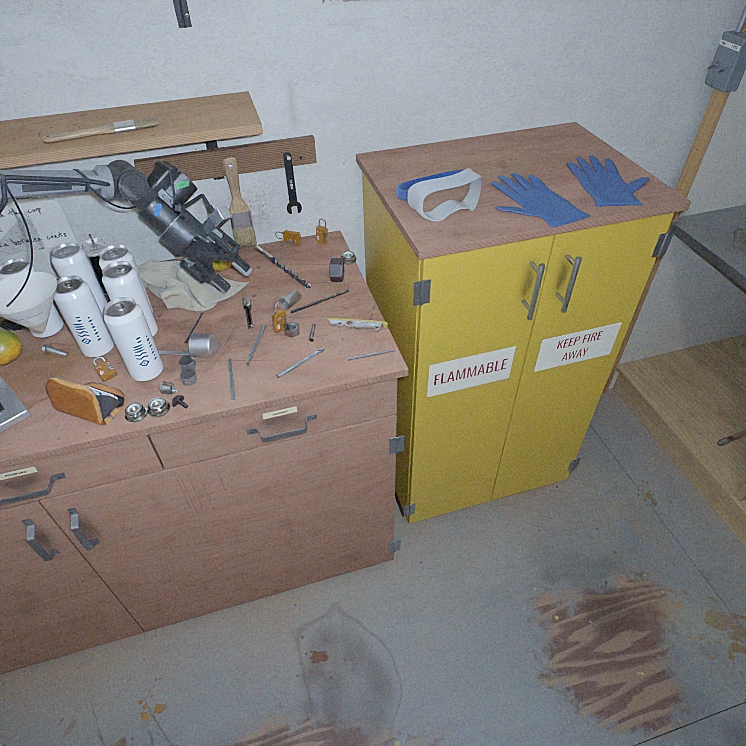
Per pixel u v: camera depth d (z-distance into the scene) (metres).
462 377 1.354
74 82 1.098
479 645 1.584
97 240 1.274
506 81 1.347
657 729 1.431
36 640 1.425
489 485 1.759
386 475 1.370
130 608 1.450
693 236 1.645
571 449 1.753
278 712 1.476
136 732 1.450
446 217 1.130
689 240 1.657
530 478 1.805
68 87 1.101
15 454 0.975
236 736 1.439
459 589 1.700
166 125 1.062
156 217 1.029
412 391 1.373
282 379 1.092
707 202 1.720
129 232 1.334
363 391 1.136
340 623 1.635
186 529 1.284
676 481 1.956
